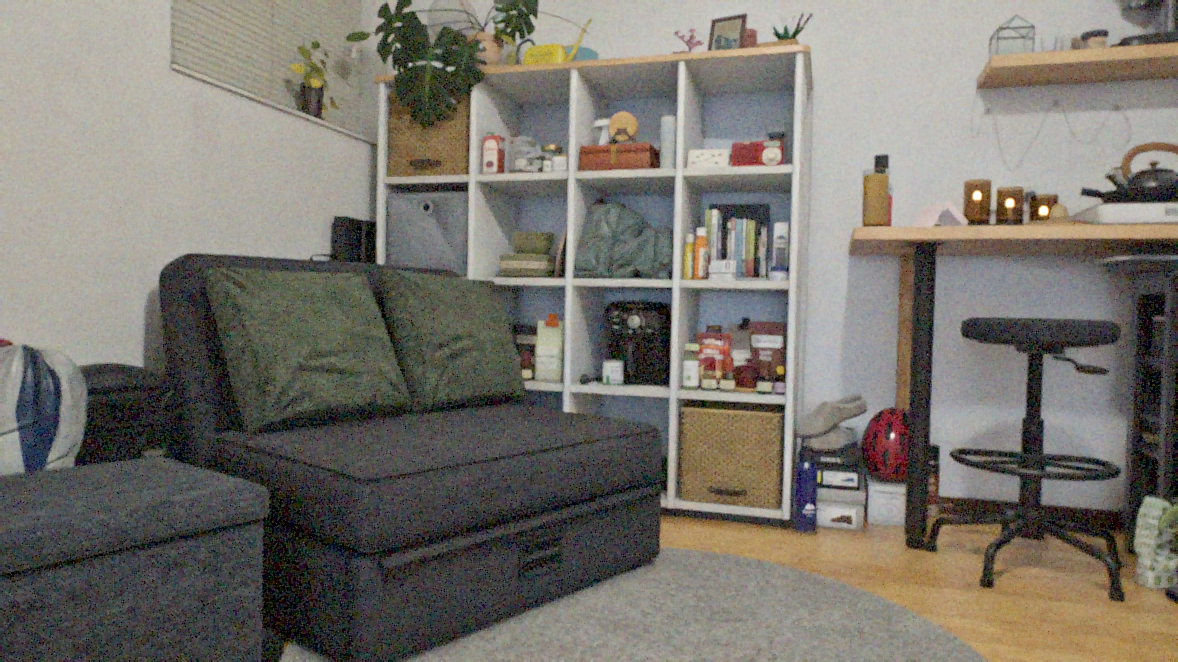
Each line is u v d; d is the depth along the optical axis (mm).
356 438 1671
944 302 2620
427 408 2057
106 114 1842
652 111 2881
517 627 1590
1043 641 1602
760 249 2726
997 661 1503
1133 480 2216
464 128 2687
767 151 2403
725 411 2436
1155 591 1916
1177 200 2050
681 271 2492
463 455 1528
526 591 1647
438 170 2716
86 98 1791
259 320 1768
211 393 1815
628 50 2924
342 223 2632
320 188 2620
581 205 2644
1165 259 1993
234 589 1221
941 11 2609
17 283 1652
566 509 1728
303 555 1460
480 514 1517
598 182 2636
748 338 2690
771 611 1705
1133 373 2220
